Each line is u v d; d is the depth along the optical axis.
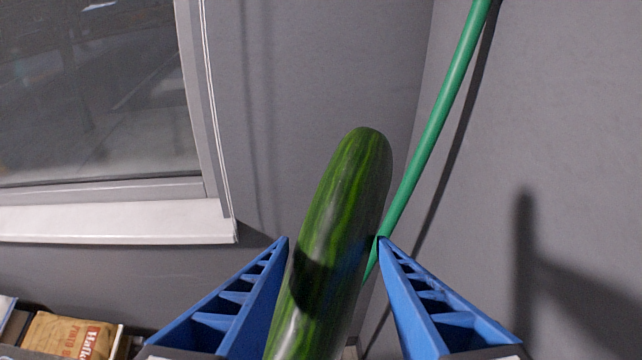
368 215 0.145
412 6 0.440
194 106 0.583
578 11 0.180
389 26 0.460
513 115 0.295
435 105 0.363
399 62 0.502
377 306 0.885
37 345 0.684
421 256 0.572
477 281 0.378
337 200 0.141
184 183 0.700
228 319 0.074
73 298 0.855
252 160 0.596
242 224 0.699
